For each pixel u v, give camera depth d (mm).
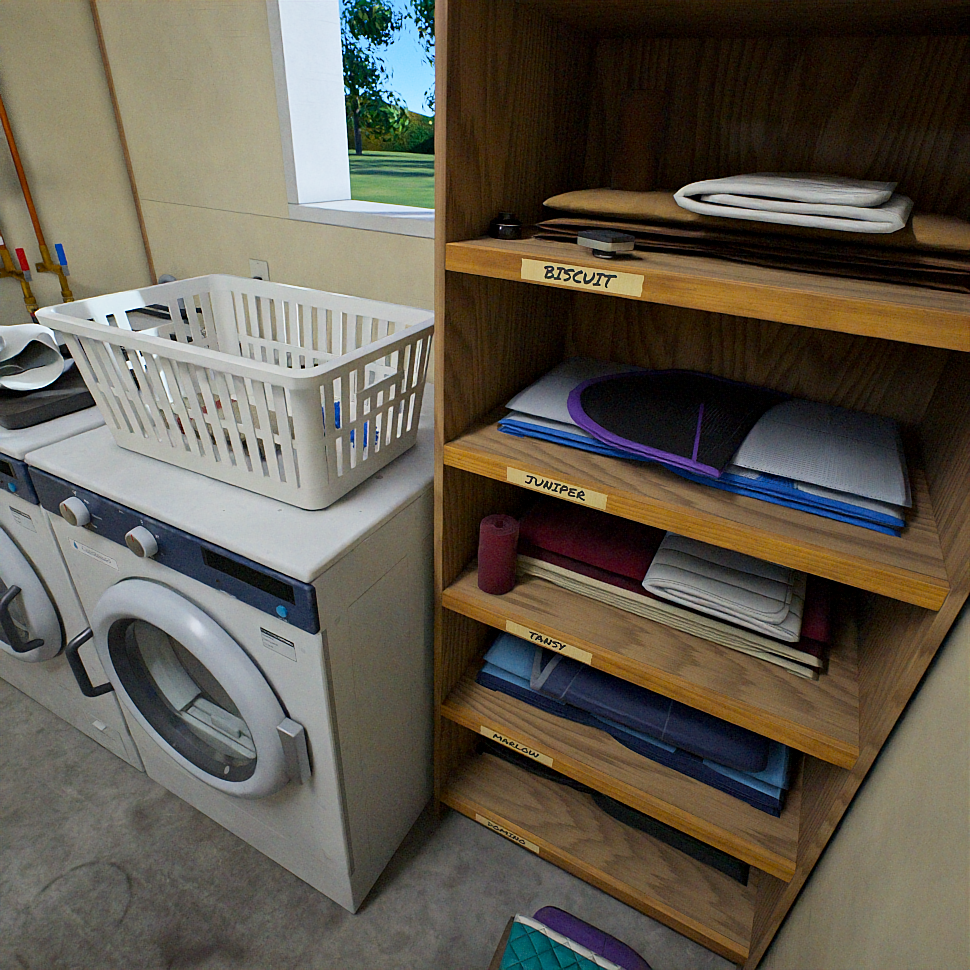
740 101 1078
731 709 983
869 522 871
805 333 1186
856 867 873
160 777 1568
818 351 1189
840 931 859
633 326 1336
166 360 943
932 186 1007
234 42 1503
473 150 865
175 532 984
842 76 1001
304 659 977
